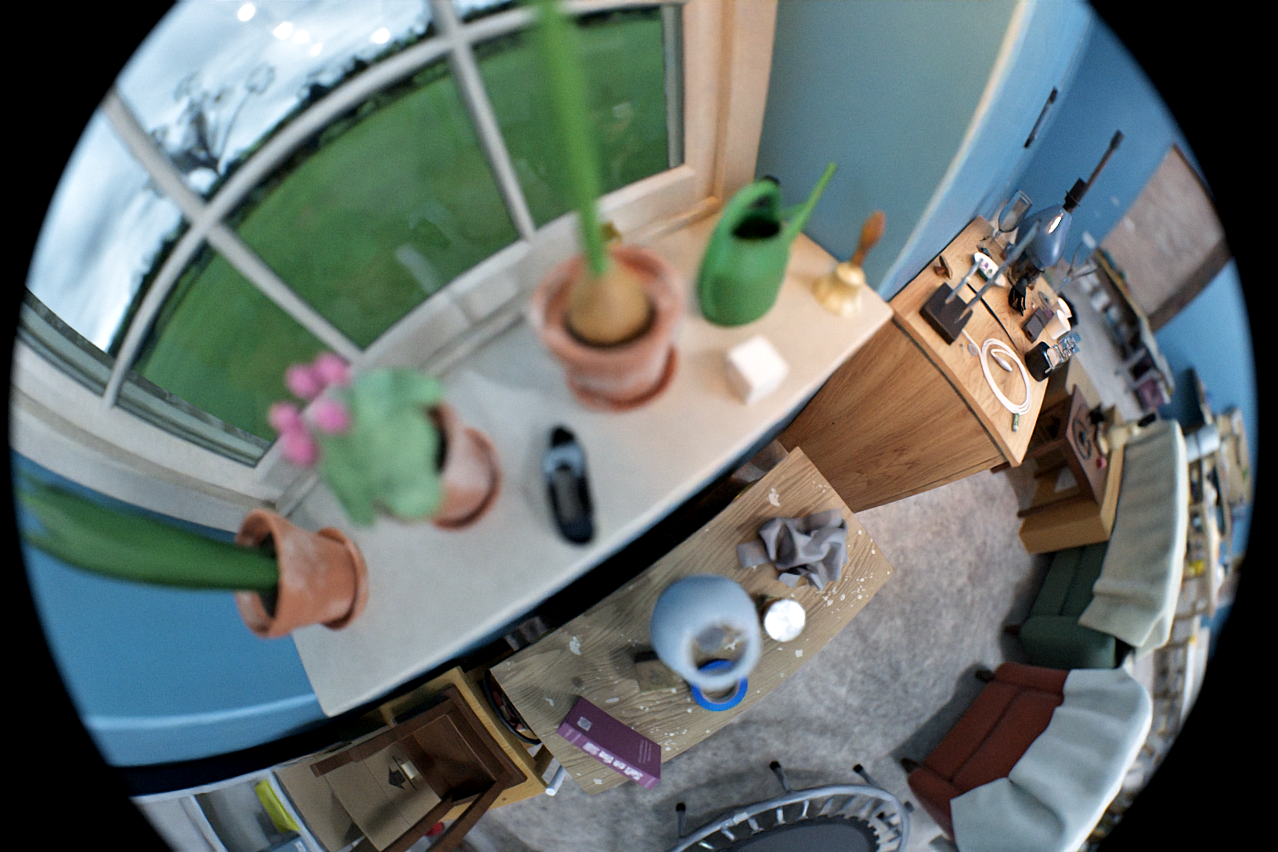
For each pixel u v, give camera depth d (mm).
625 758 462
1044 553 896
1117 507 488
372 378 234
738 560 703
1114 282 1055
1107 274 1111
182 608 156
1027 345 455
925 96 180
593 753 462
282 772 304
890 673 890
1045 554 893
